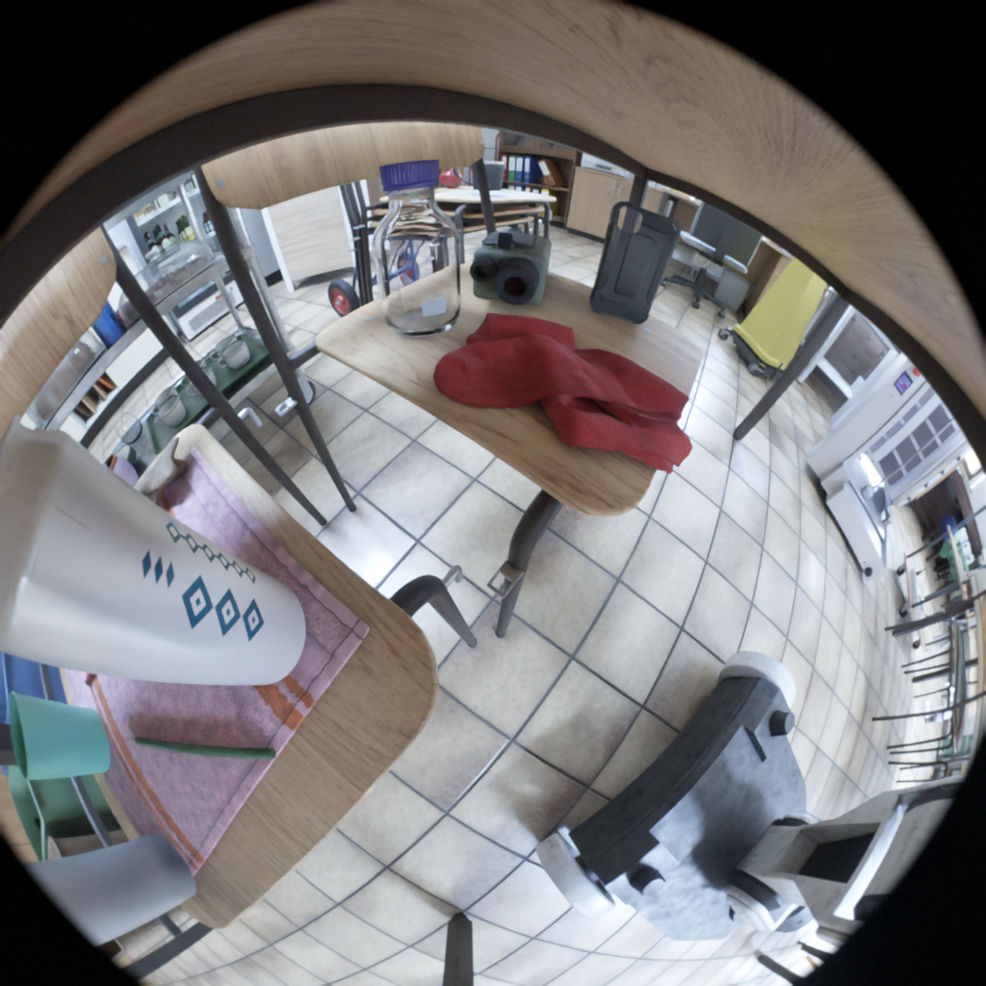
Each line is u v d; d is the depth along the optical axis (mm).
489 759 492
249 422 838
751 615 585
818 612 566
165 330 174
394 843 408
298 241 1016
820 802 284
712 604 603
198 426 242
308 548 187
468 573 641
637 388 237
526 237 275
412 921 311
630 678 547
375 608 173
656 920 185
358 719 147
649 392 234
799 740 415
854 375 925
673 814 280
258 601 116
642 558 653
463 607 613
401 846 406
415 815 439
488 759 492
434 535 675
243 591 106
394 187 140
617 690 541
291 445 786
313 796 125
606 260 245
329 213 913
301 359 309
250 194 127
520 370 249
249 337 708
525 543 227
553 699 538
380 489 722
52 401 196
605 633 588
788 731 261
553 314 308
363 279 766
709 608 599
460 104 96
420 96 75
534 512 220
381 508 701
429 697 153
